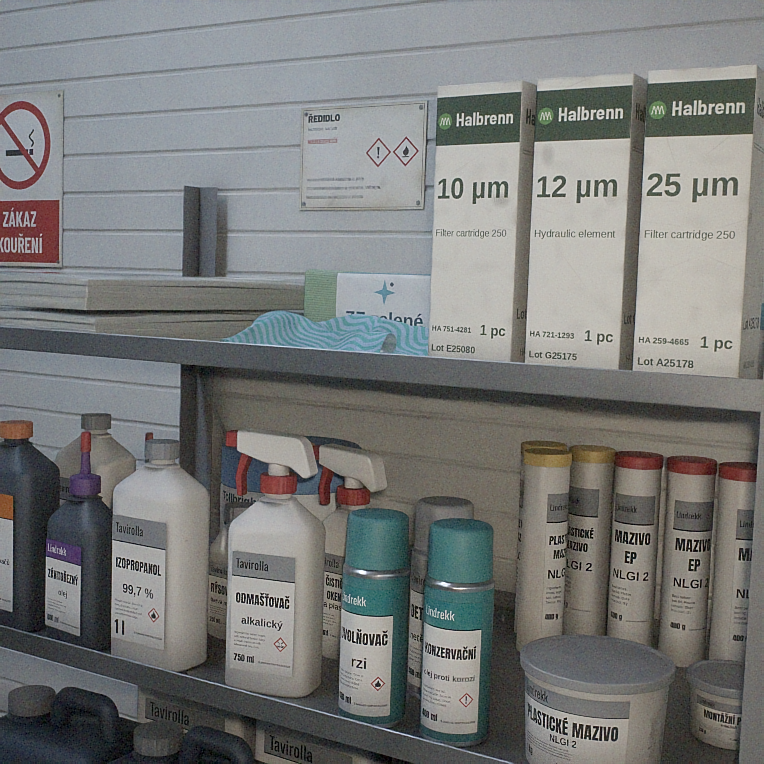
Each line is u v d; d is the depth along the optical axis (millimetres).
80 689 1358
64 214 1912
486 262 991
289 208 1672
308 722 1064
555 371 916
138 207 1825
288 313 1190
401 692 1082
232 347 1086
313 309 1438
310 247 1657
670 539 1282
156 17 1784
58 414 1949
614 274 932
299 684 1141
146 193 1818
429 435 1571
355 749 1410
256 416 1725
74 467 1420
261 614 1143
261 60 1683
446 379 968
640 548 1294
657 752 980
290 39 1655
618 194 927
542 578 1294
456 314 1010
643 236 916
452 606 1023
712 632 1265
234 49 1708
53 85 1908
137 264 1833
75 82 1884
